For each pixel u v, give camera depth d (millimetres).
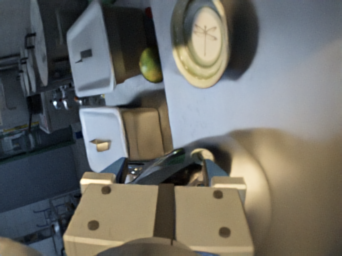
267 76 222
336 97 164
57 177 6147
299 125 199
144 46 578
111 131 622
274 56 209
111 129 619
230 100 275
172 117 391
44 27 948
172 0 328
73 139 5854
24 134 5364
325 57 165
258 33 220
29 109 3412
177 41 313
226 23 228
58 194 6164
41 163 6007
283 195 227
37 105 3154
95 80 654
